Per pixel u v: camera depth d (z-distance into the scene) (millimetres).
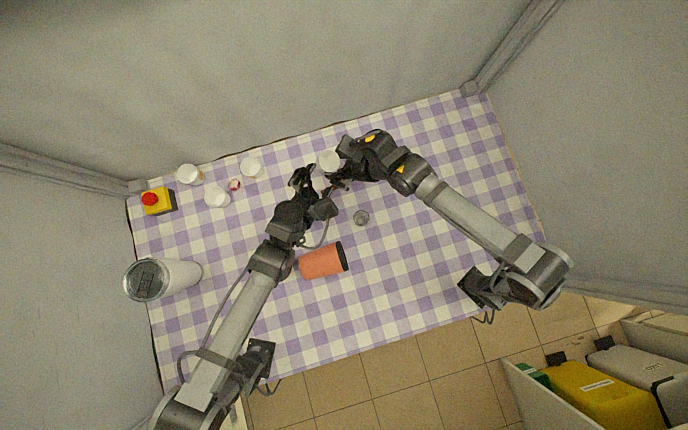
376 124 907
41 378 528
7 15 347
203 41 467
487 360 1545
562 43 617
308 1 456
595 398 1201
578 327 1567
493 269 840
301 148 897
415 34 613
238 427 1328
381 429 1499
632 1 476
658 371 1251
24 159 583
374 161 581
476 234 474
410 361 1547
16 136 542
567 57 616
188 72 523
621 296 617
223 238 857
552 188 769
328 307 827
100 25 391
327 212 615
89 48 421
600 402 1170
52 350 559
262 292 518
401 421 1504
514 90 798
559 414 1133
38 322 553
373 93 797
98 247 735
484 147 894
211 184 882
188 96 582
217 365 437
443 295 830
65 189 693
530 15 634
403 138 900
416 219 863
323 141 900
